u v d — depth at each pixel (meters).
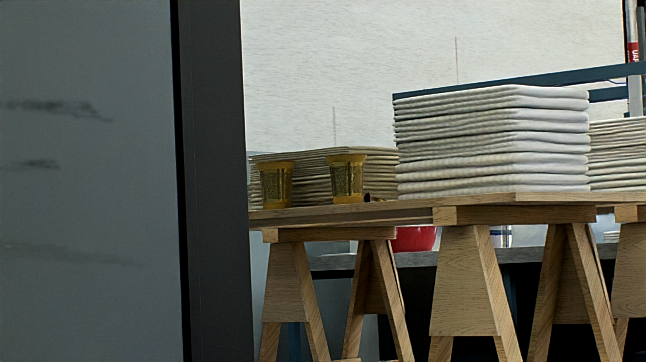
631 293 4.376
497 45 9.814
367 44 8.886
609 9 10.816
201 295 2.741
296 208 4.039
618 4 10.908
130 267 2.558
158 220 2.606
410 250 7.240
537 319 4.136
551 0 10.294
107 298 2.520
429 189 3.970
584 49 10.550
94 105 2.526
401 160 4.029
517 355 3.723
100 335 2.505
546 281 4.120
